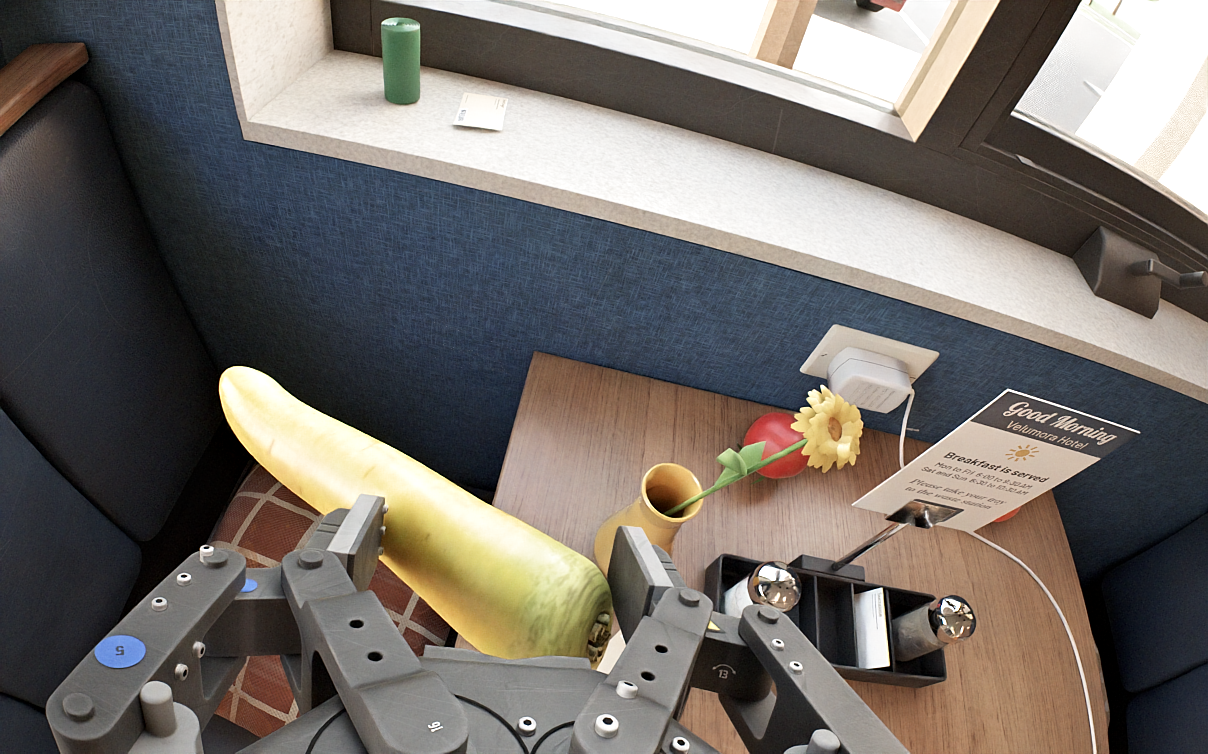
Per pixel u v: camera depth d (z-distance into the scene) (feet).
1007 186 1.683
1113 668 2.497
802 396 1.872
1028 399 0.815
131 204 1.464
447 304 1.750
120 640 0.232
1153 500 2.134
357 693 0.230
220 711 1.633
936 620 1.238
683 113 1.681
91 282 1.327
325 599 0.301
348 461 0.549
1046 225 1.760
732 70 1.651
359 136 1.354
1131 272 1.686
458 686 0.284
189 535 2.223
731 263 1.486
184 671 0.248
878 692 1.352
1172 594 2.141
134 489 1.698
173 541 2.186
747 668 0.397
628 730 0.241
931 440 1.972
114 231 1.384
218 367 2.230
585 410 1.734
